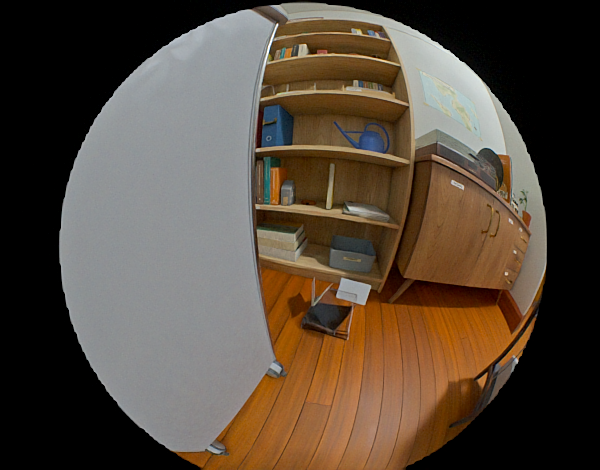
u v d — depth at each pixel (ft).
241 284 0.604
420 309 2.001
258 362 0.865
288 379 1.187
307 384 1.141
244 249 0.584
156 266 0.250
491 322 1.027
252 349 0.766
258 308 0.770
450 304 1.941
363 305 2.218
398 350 1.413
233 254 0.529
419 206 1.519
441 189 1.188
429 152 1.244
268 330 0.911
